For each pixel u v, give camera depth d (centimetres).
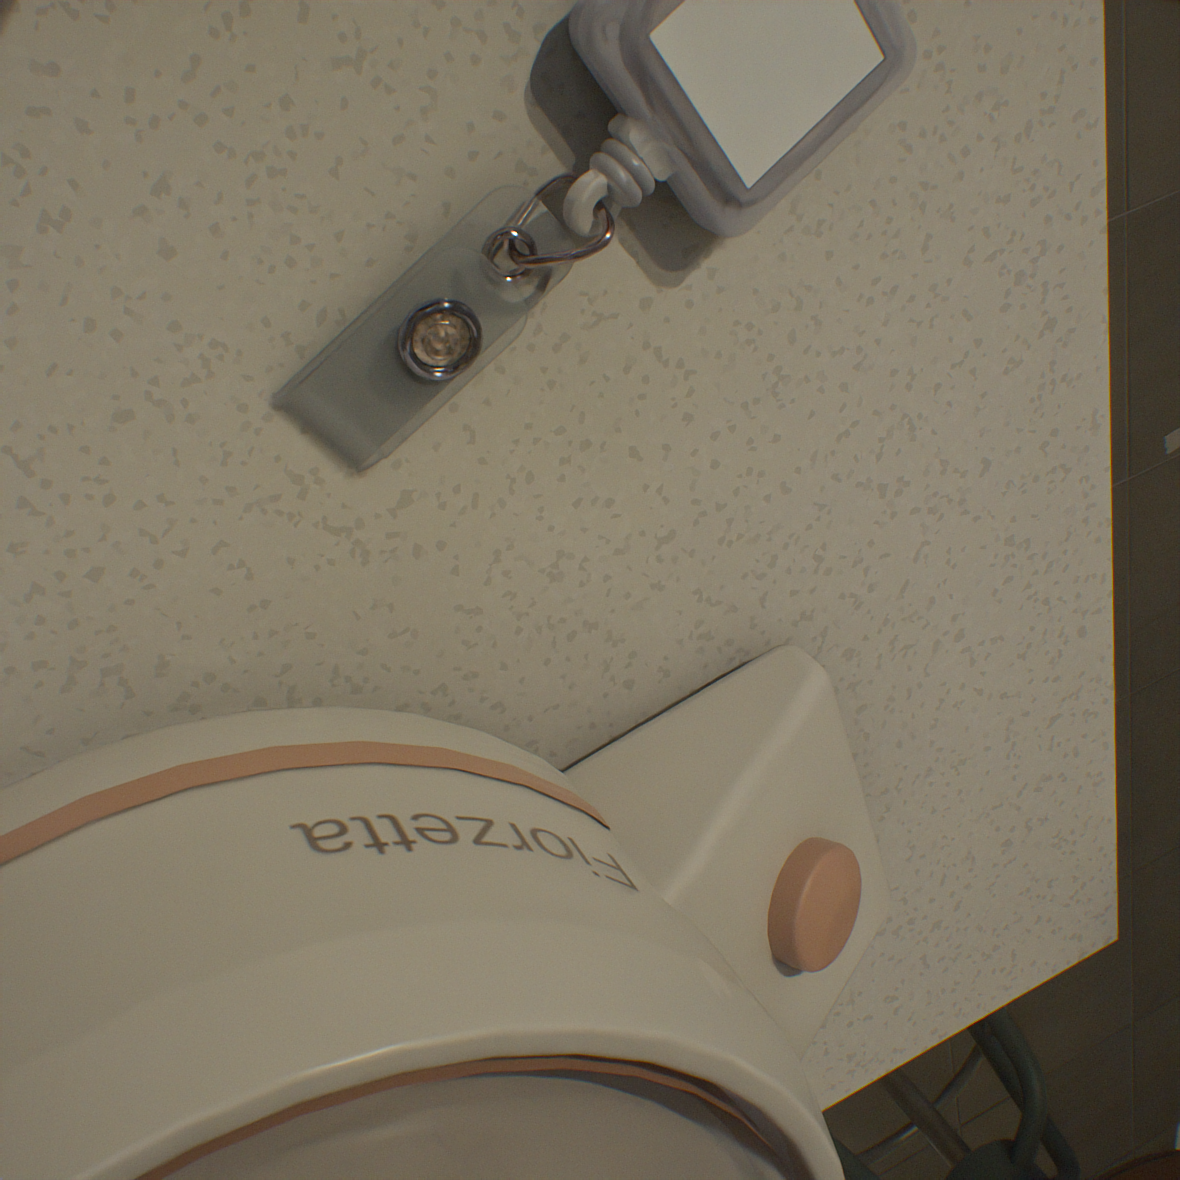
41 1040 13.9
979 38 19.5
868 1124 190.5
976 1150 133.0
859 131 19.3
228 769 17.2
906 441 22.0
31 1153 13.2
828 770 21.5
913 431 22.0
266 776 17.1
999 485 23.2
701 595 21.6
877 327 20.8
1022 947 29.1
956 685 24.9
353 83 16.2
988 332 21.8
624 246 18.5
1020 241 21.3
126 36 15.0
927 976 28.2
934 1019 28.9
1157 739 180.9
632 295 18.9
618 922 16.6
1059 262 21.8
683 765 20.5
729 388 20.2
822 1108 28.6
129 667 18.1
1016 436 22.9
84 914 15.2
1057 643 25.5
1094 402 23.3
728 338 19.8
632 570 20.8
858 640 23.4
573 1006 15.1
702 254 19.1
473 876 16.2
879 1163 195.6
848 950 23.0
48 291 15.8
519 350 18.5
